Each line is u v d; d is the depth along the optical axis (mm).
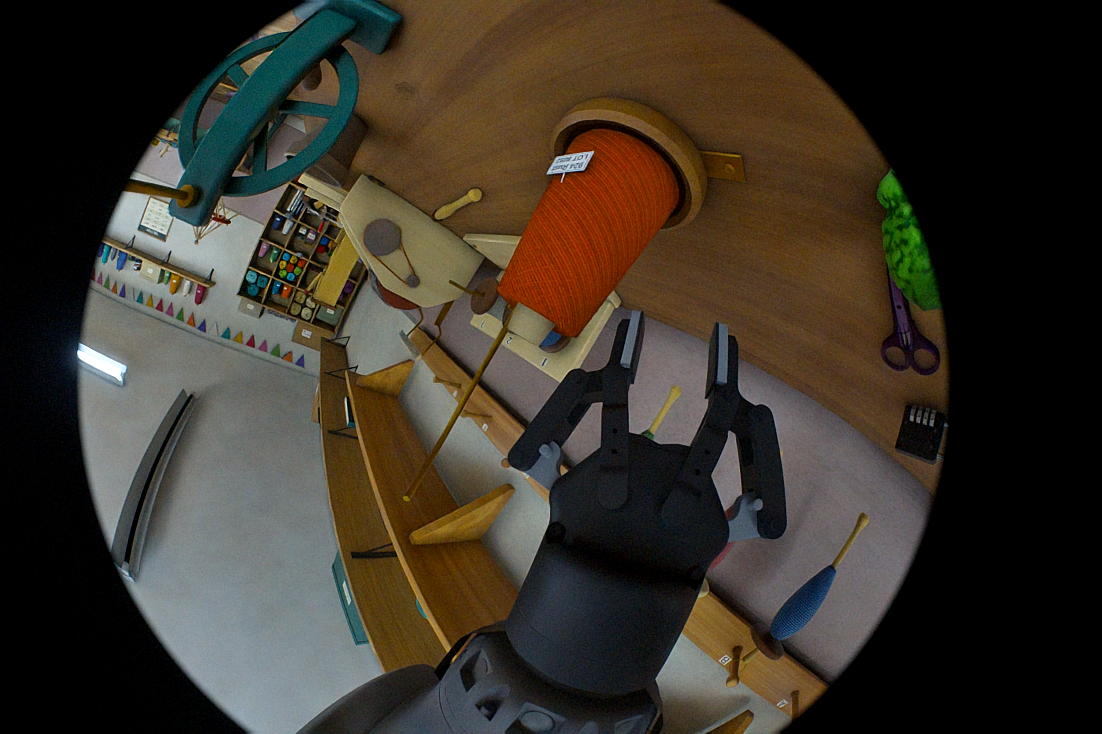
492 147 236
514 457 130
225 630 411
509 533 591
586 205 137
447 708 59
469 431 777
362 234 559
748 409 100
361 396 920
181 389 1144
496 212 422
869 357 114
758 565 263
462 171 322
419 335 1085
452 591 425
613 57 78
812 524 223
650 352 498
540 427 134
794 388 301
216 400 1406
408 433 896
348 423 774
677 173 139
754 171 97
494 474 672
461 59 114
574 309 157
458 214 522
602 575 74
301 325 2277
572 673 59
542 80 119
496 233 532
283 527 1118
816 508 227
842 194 54
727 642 218
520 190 310
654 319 483
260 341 2236
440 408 904
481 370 252
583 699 55
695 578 78
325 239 2055
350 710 60
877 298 75
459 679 70
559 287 150
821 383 216
